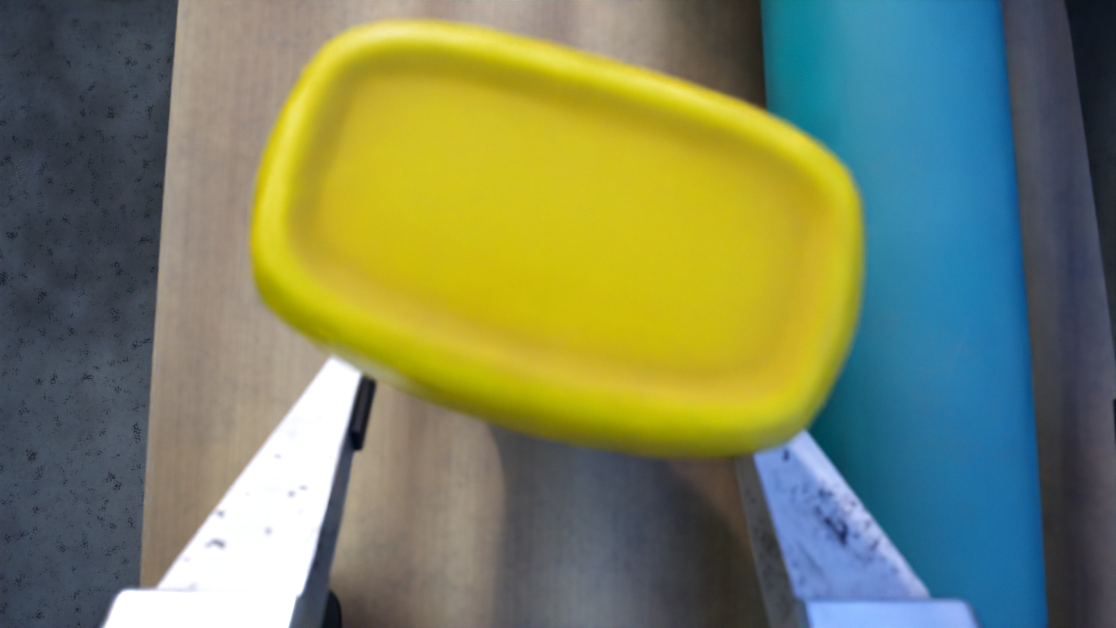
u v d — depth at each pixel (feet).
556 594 0.737
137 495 3.644
